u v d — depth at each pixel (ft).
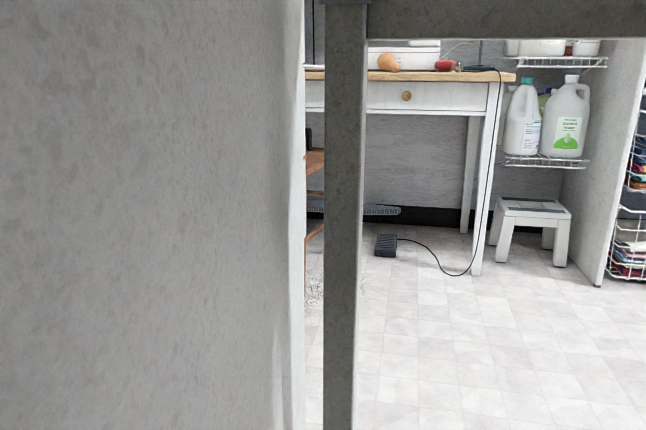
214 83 0.850
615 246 5.947
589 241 5.881
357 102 1.235
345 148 1.279
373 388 3.900
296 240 1.580
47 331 0.483
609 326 4.815
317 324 4.837
